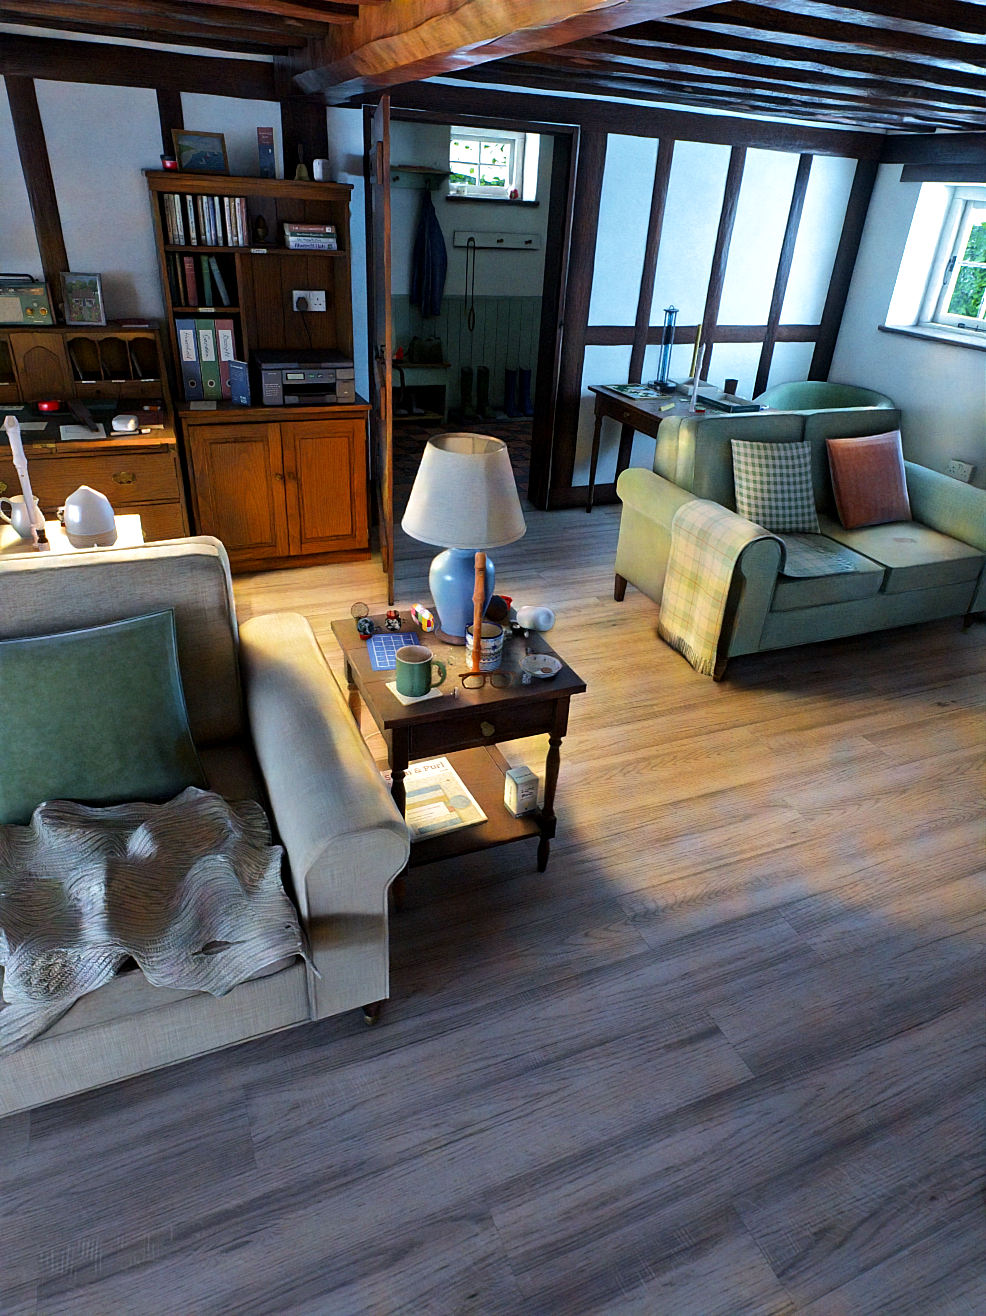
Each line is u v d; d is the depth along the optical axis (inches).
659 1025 75.31
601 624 145.28
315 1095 67.70
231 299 148.00
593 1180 63.11
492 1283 56.78
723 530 119.50
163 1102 66.47
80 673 67.06
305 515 153.94
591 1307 55.89
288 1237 58.52
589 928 84.81
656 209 172.19
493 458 74.27
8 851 63.42
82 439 120.03
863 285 196.67
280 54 124.97
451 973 78.97
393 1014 74.72
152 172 126.46
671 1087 70.10
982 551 139.44
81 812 66.64
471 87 148.06
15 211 130.97
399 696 74.74
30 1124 64.35
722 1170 64.32
